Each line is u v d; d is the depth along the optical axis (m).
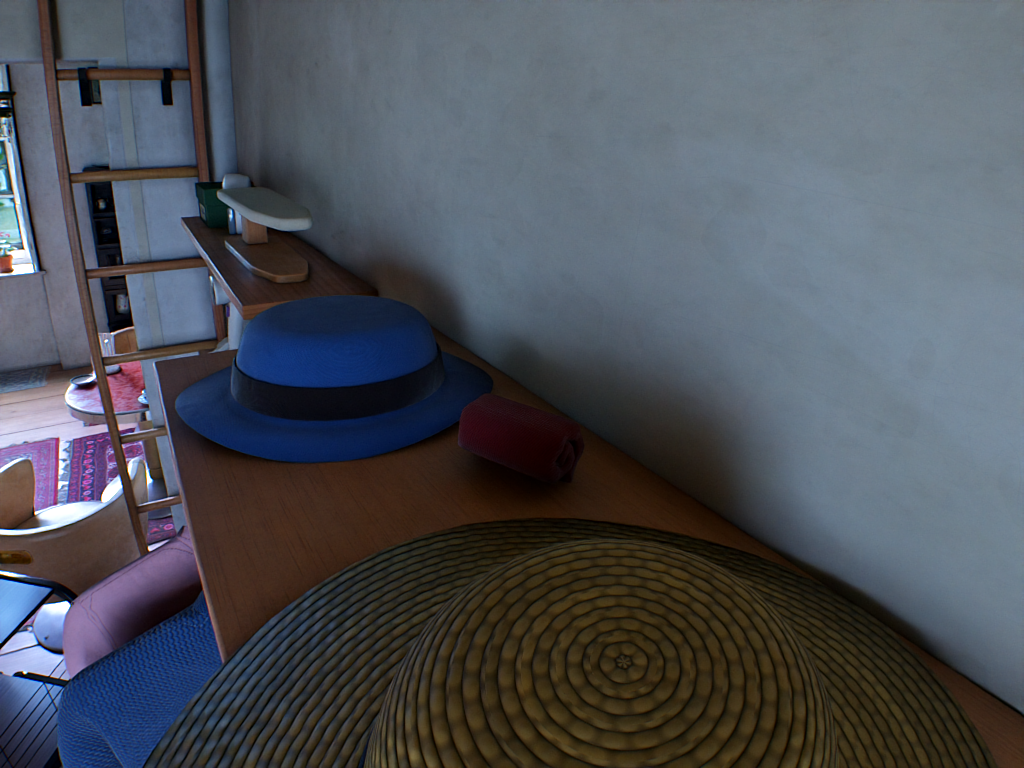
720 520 0.431
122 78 1.523
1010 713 0.274
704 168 0.398
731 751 0.167
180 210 1.779
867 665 0.294
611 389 0.520
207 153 1.763
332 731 0.252
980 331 0.274
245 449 0.472
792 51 0.328
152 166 1.691
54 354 4.865
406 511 0.422
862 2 0.289
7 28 1.360
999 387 0.270
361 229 0.967
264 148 1.468
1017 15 0.231
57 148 1.477
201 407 0.525
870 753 0.248
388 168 0.837
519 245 0.599
